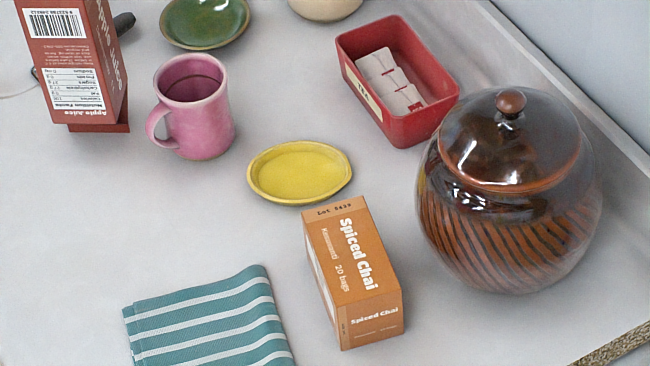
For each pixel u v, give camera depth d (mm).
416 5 1707
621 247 1459
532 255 1336
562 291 1428
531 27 1517
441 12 1653
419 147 1570
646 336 1419
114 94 1545
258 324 1416
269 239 1501
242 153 1584
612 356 1409
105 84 1511
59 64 1493
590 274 1439
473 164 1309
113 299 1465
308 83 1648
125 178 1573
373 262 1376
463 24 1614
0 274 1498
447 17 1644
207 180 1562
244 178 1559
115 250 1507
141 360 1406
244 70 1670
